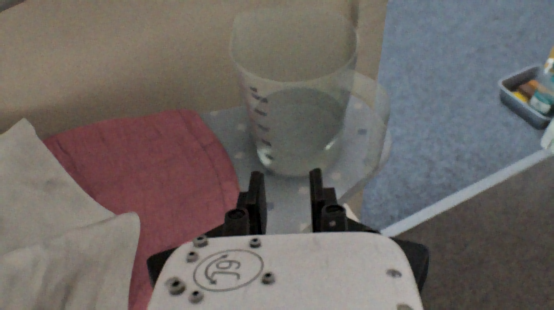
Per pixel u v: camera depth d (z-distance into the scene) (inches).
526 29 81.09
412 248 7.97
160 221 18.33
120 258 15.73
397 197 59.29
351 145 20.39
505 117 67.33
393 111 69.80
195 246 7.48
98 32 20.55
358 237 7.42
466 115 68.16
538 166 61.00
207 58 24.23
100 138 21.43
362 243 7.22
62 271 14.00
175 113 21.96
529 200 57.59
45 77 20.83
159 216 18.49
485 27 82.33
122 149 21.16
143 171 20.15
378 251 7.00
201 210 18.54
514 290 50.10
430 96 71.42
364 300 5.93
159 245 17.60
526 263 52.07
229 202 18.70
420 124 67.60
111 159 20.77
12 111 21.20
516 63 75.19
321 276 6.40
